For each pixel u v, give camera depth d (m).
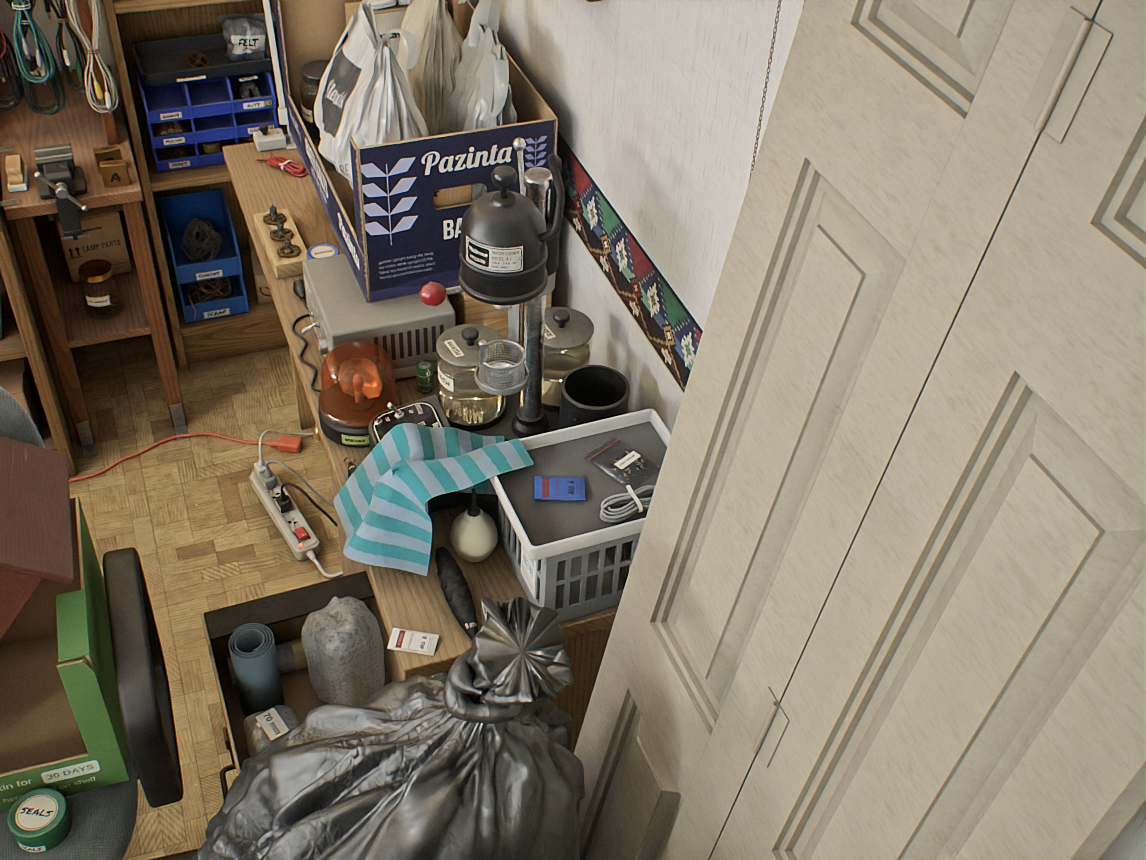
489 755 1.282
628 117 1.704
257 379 3.083
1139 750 0.828
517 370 1.700
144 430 2.931
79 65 2.535
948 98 0.942
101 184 2.484
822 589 1.146
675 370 1.733
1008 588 0.927
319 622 1.977
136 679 1.573
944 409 0.970
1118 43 0.790
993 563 0.939
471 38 1.929
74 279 2.844
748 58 1.360
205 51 2.790
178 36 2.862
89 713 1.598
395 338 1.942
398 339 1.946
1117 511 0.840
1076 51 0.815
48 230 2.998
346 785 1.294
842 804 1.153
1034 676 0.924
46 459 1.602
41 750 1.735
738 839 1.336
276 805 1.313
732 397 1.273
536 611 1.300
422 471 1.604
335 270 2.016
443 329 1.964
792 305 1.150
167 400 2.885
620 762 1.638
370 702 1.362
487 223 1.491
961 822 1.023
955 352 0.953
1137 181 0.800
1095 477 0.857
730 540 1.295
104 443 2.893
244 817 1.341
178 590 2.584
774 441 1.200
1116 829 0.890
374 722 1.333
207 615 1.870
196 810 2.222
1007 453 0.933
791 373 1.162
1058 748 0.895
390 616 1.658
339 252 2.147
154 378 3.068
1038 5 0.847
